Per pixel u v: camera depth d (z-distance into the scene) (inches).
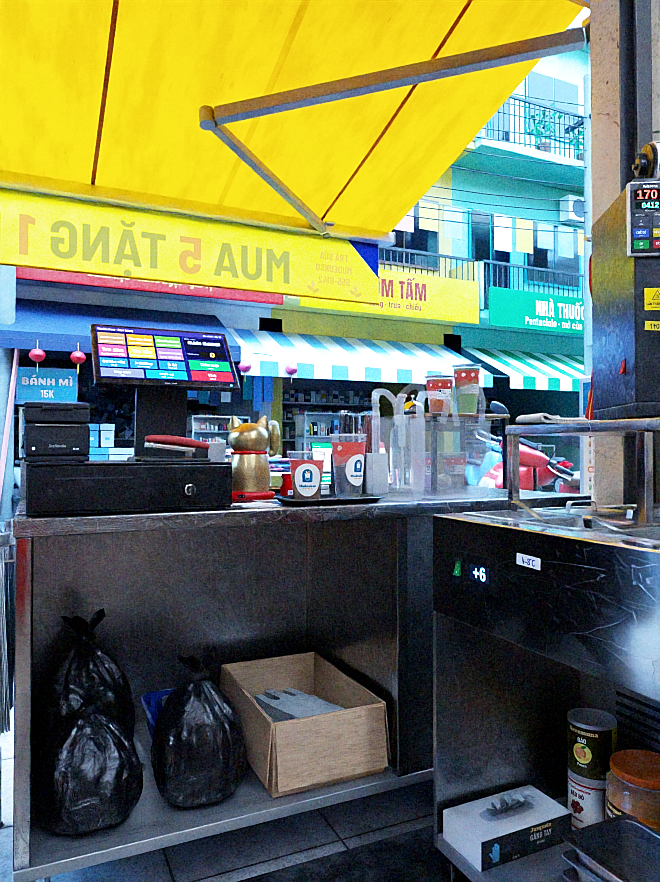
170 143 102.78
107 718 55.36
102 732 53.48
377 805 67.55
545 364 517.03
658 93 69.21
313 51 88.87
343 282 131.43
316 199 120.99
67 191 108.25
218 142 103.84
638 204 50.94
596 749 53.25
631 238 50.95
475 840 49.54
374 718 61.23
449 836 52.54
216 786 54.73
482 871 49.03
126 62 86.83
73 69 86.88
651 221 50.83
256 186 115.59
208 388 58.54
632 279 51.98
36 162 103.77
